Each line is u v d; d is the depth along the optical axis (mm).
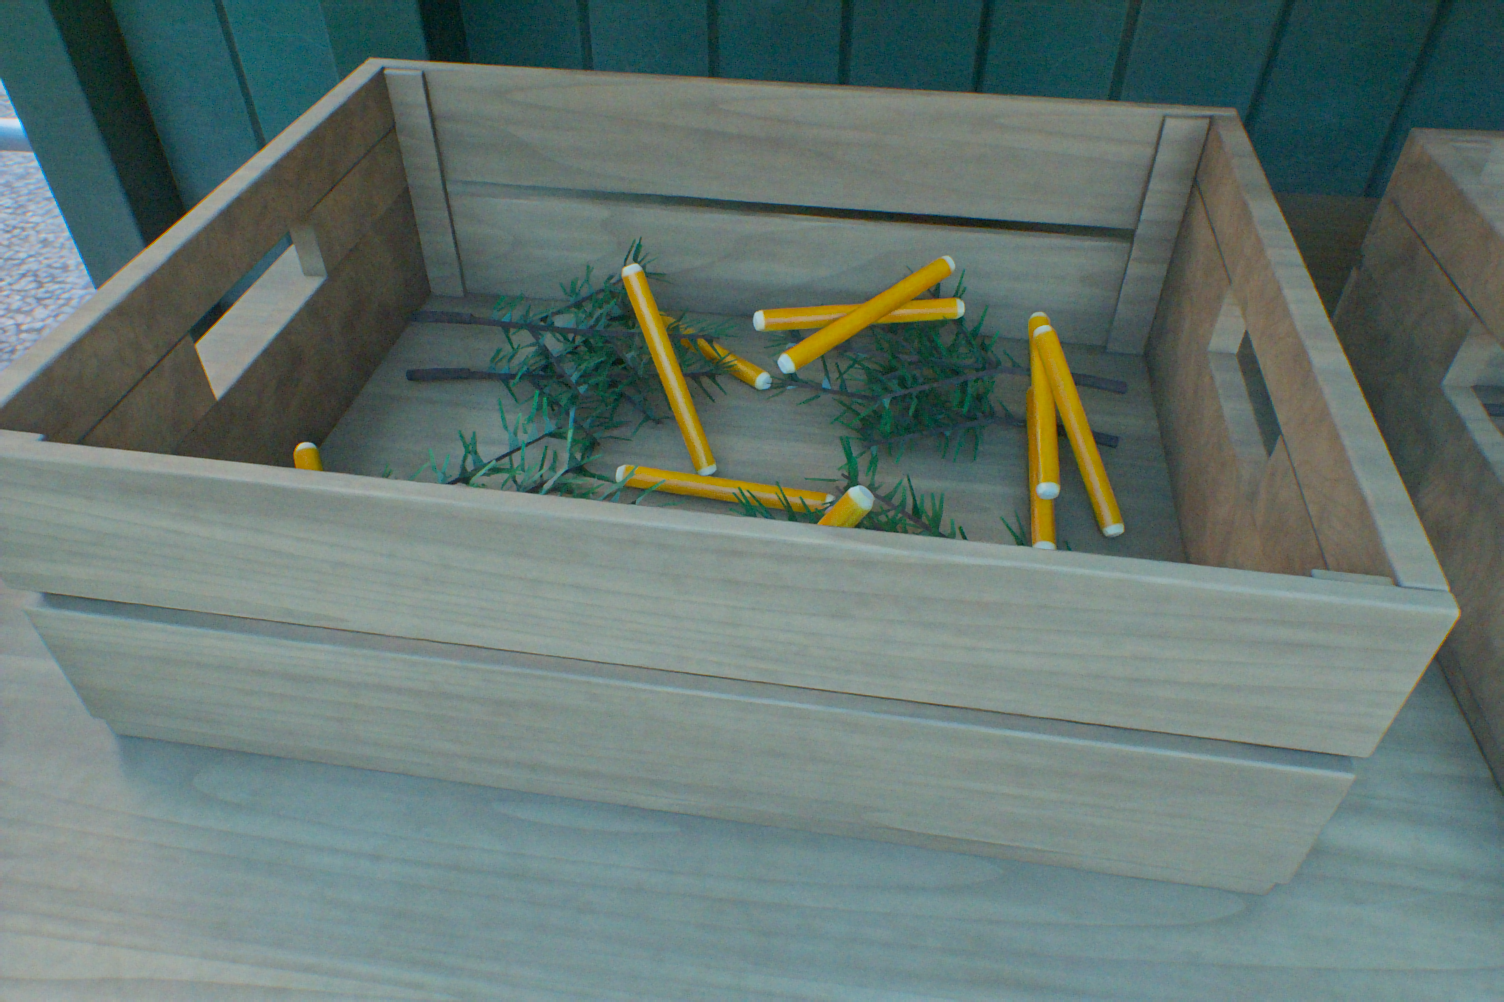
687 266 591
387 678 354
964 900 359
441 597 322
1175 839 343
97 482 313
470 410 542
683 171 555
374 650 346
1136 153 513
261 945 348
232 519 314
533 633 327
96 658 373
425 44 712
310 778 395
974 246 557
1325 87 763
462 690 351
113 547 332
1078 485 498
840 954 346
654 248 587
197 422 425
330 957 345
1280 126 785
